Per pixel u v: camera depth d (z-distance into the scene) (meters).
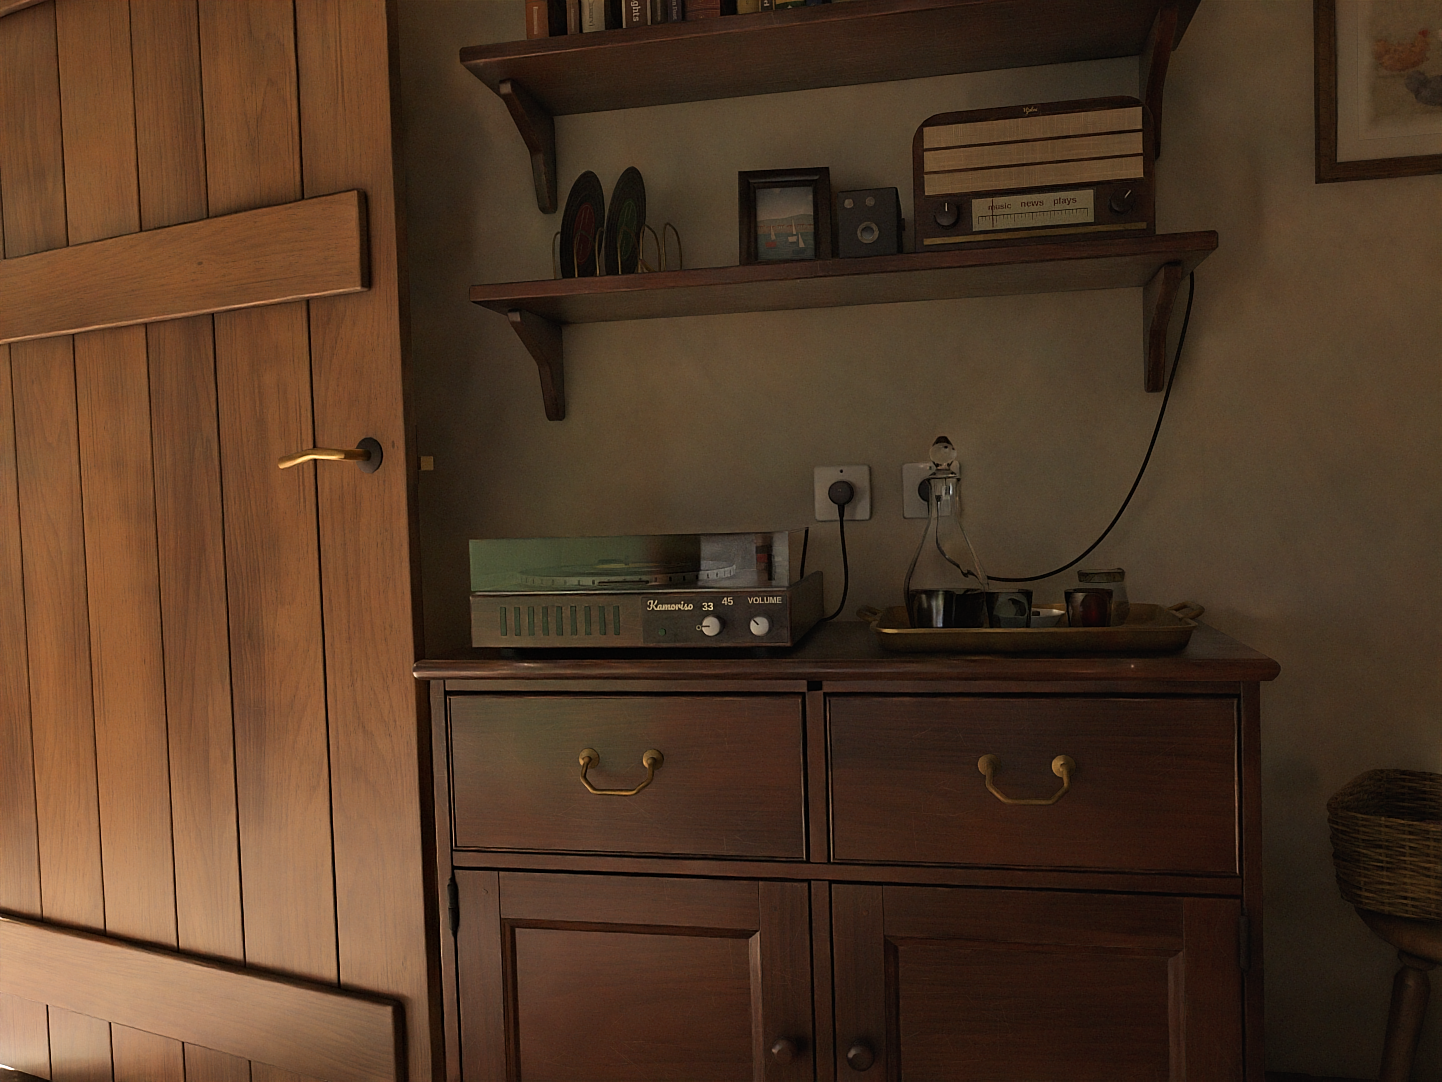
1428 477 1.544
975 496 1.666
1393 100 1.527
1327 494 1.570
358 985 1.572
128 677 1.757
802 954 1.335
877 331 1.684
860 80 1.651
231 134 1.599
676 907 1.364
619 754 1.370
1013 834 1.280
